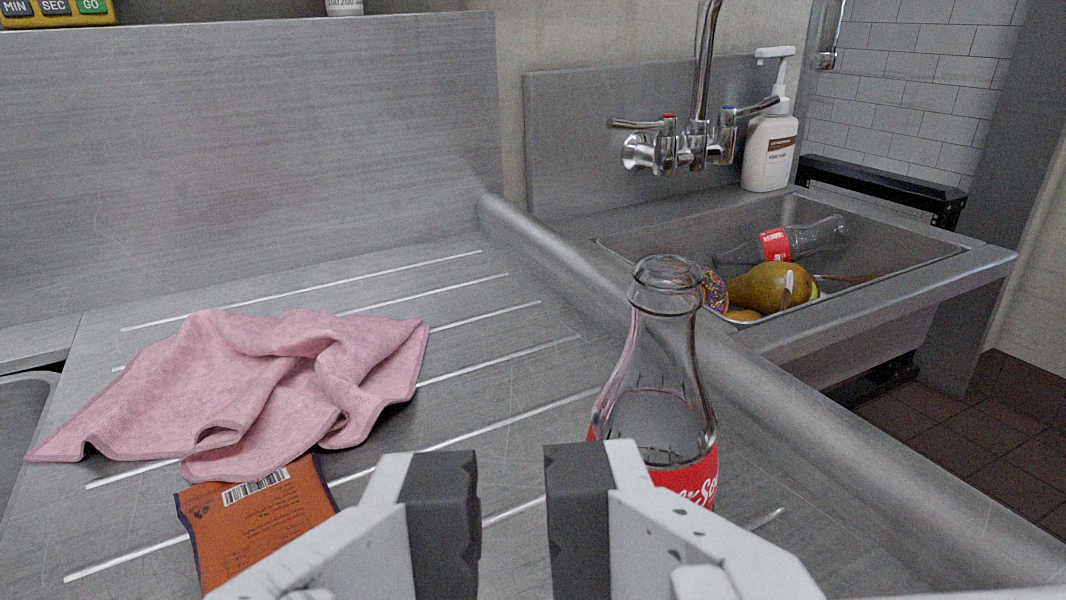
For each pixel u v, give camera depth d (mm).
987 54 1573
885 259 757
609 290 473
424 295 556
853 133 1963
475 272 599
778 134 832
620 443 90
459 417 393
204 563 268
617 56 759
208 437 358
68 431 388
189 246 566
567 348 466
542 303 535
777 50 789
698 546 63
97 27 471
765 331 518
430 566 79
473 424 386
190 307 548
